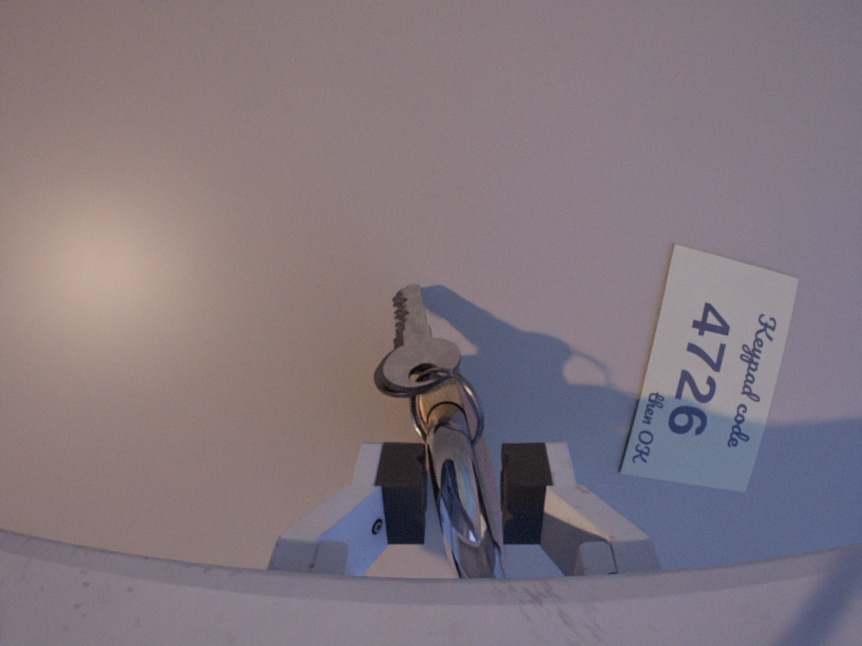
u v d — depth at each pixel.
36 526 0.207
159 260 0.197
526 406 0.199
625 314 0.196
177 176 0.194
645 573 0.080
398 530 0.120
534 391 0.198
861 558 0.074
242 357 0.199
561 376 0.198
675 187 0.192
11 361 0.201
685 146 0.191
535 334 0.197
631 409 0.198
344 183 0.194
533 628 0.072
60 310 0.199
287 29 0.189
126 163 0.194
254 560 0.205
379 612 0.076
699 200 0.192
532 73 0.190
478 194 0.193
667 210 0.193
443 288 0.196
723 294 0.193
